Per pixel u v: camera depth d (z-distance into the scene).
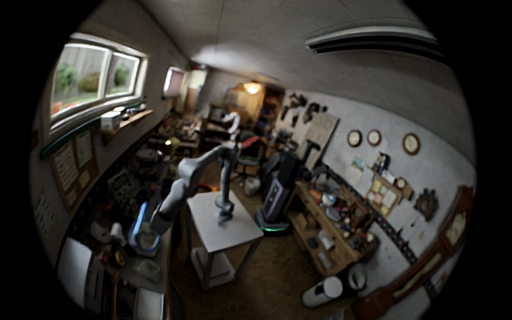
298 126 3.212
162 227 0.465
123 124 0.655
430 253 0.362
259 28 0.789
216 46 1.415
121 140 0.874
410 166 0.962
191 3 0.428
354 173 1.784
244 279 1.303
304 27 0.598
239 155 2.876
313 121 2.646
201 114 3.447
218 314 0.852
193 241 1.559
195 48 1.546
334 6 0.274
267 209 1.933
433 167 0.637
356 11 0.226
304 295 1.156
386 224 1.165
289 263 1.622
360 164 1.699
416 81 0.354
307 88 2.654
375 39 0.292
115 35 0.267
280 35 0.832
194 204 0.926
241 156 2.896
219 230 0.805
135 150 1.214
